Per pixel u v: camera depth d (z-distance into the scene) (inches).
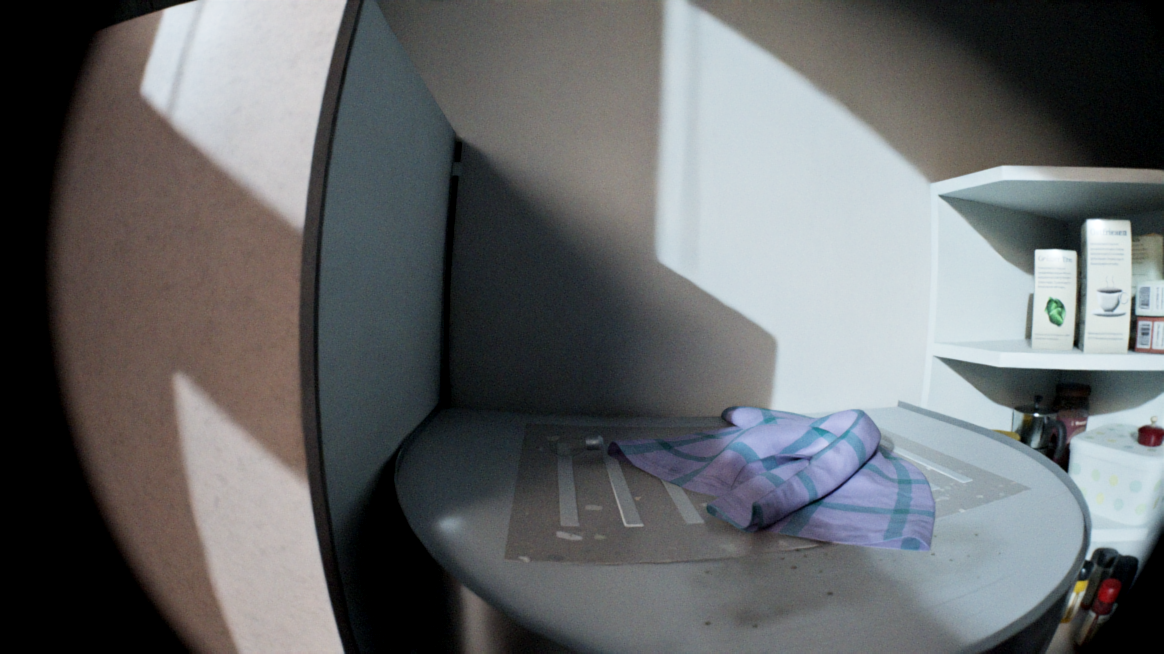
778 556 10.45
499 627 7.37
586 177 24.25
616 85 24.58
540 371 23.68
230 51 8.63
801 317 25.63
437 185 20.42
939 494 13.04
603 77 24.50
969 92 28.06
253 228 8.73
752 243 25.34
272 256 8.80
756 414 20.96
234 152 8.67
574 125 24.23
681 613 8.21
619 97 24.58
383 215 13.82
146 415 8.01
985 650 5.18
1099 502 17.04
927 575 8.63
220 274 8.57
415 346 18.16
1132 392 20.91
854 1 26.90
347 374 11.33
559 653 6.62
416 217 17.54
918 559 9.43
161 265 8.27
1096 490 17.48
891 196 26.69
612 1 24.68
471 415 21.80
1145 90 33.44
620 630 7.59
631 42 24.76
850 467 14.04
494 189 23.60
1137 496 14.55
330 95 9.34
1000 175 20.95
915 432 20.54
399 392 15.96
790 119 25.88
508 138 23.76
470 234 23.39
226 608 8.04
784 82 25.91
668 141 24.87
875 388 26.22
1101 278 17.81
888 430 21.22
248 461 8.51
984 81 28.37
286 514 8.59
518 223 23.73
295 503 8.65
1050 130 29.45
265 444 8.61
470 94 23.53
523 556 10.02
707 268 24.97
